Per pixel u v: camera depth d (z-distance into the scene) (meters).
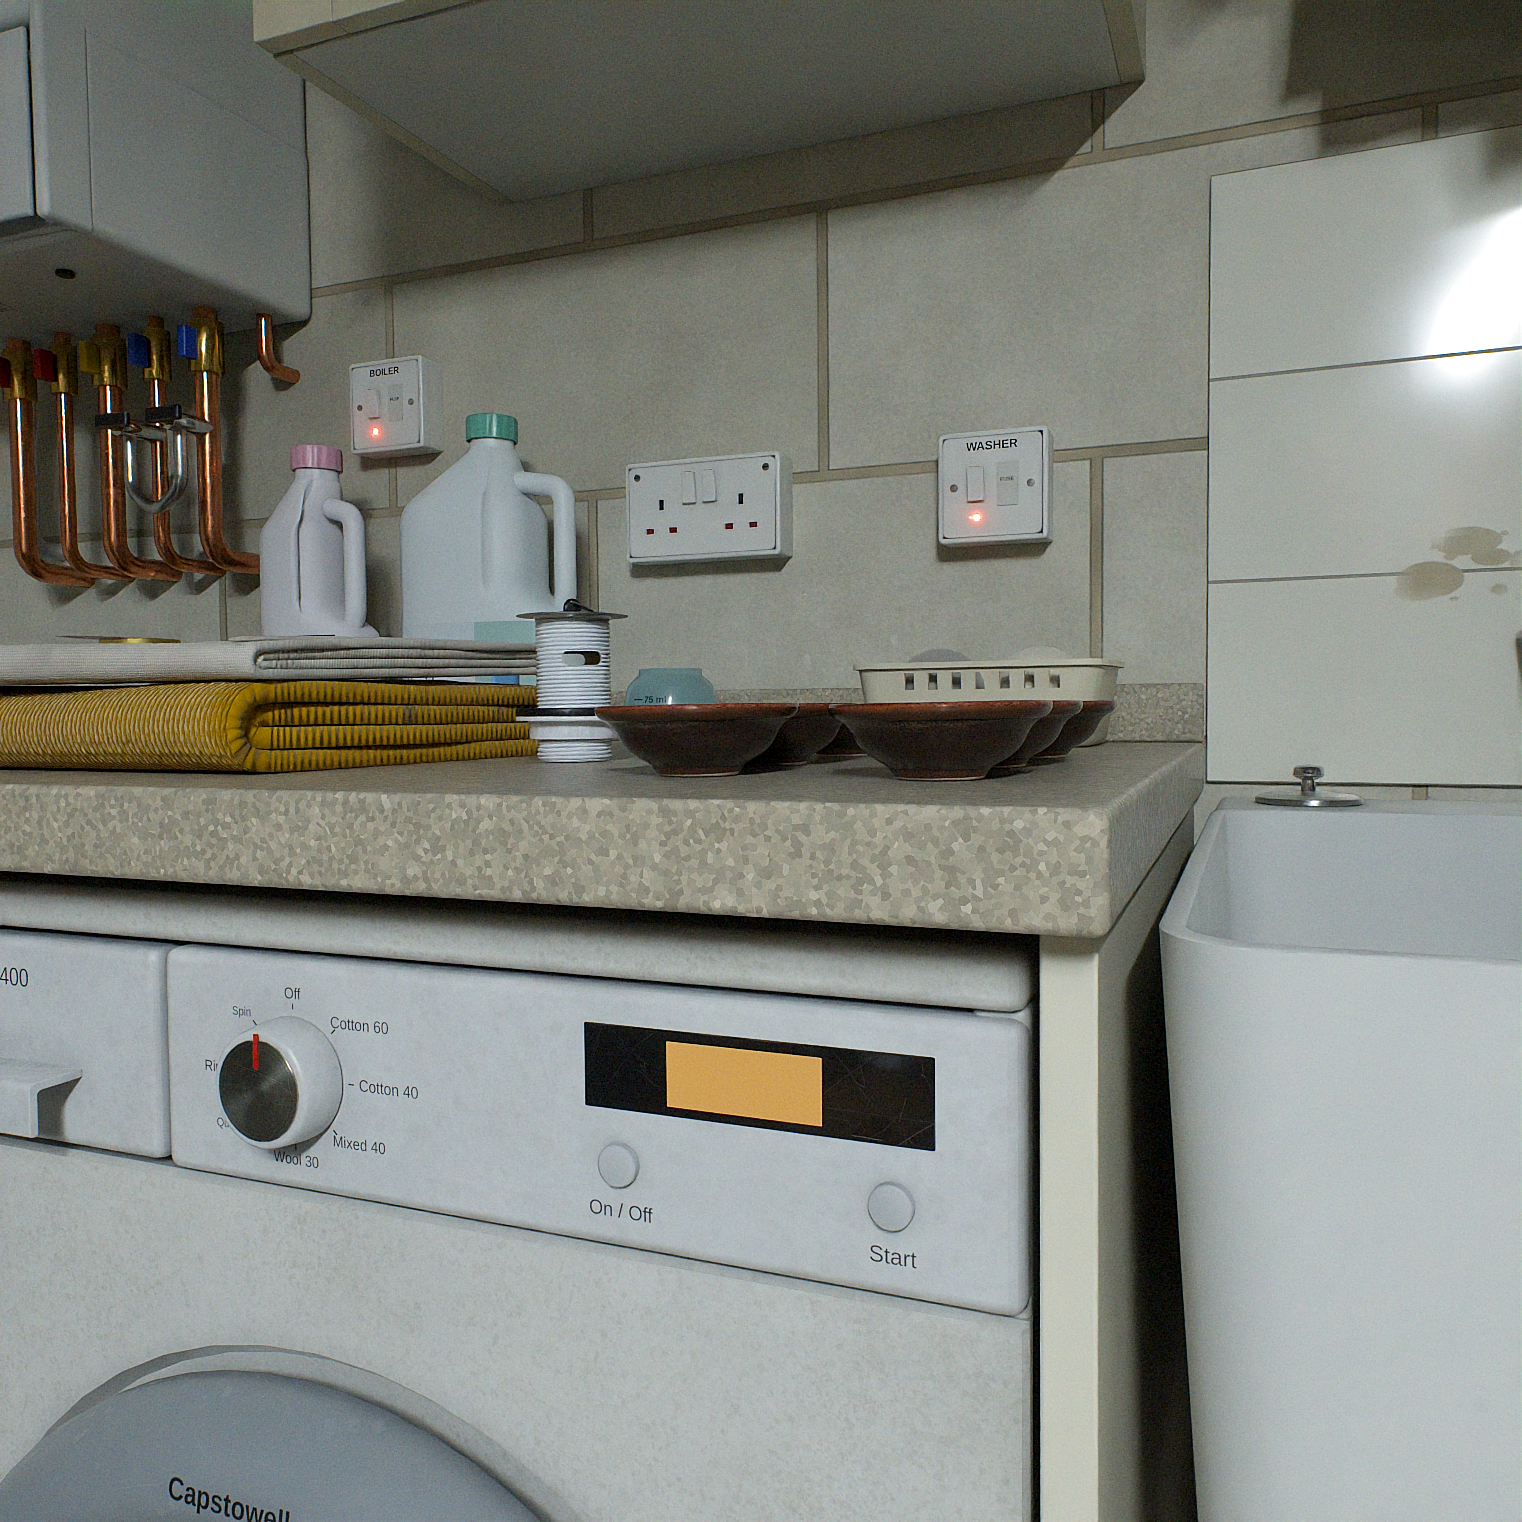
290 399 1.242
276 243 1.176
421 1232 0.494
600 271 1.102
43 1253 0.578
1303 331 0.881
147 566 1.265
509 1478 0.493
